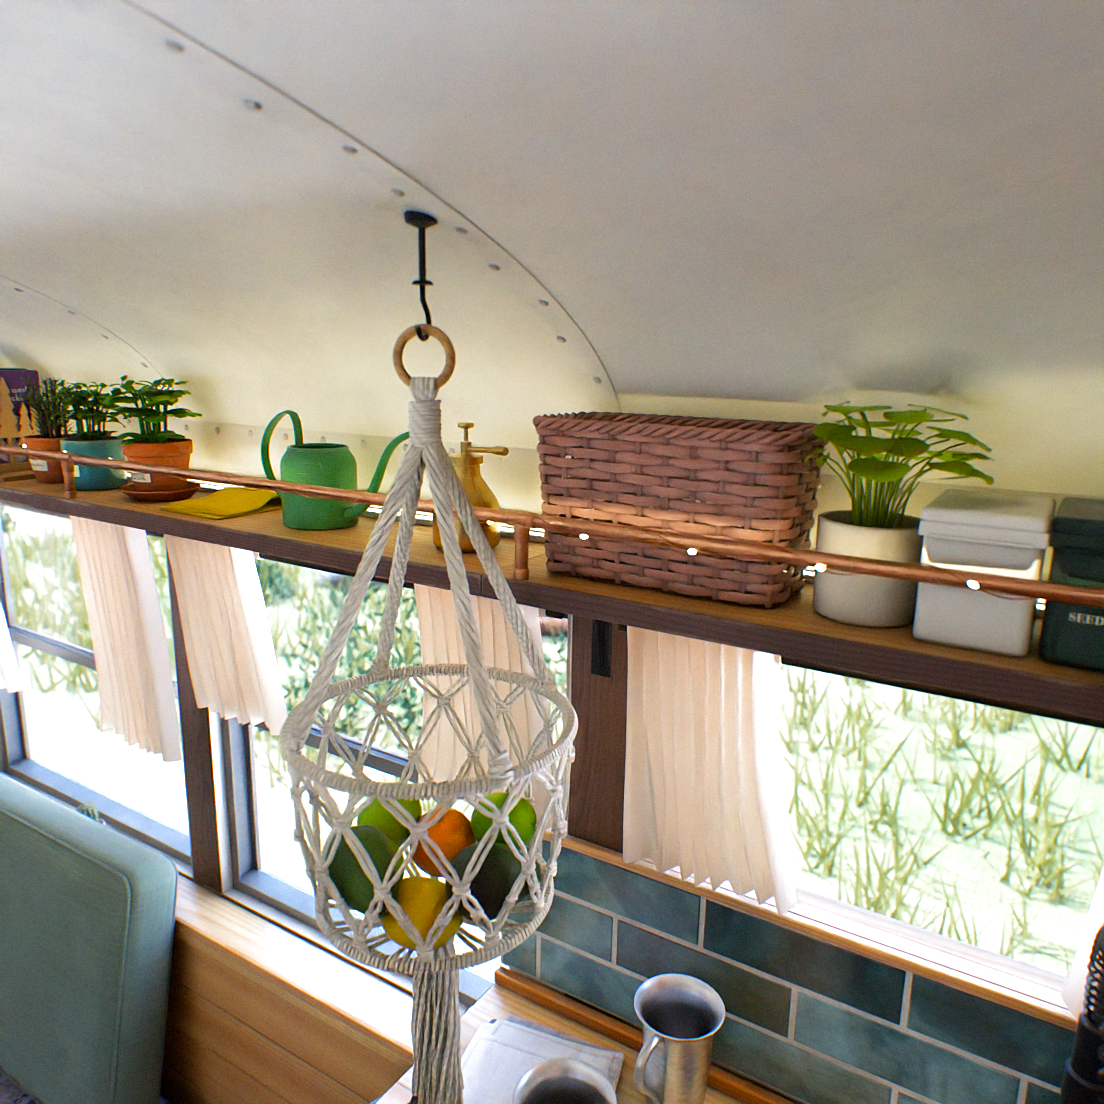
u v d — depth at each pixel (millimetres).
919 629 658
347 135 547
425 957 695
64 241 901
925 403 738
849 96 422
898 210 527
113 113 564
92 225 831
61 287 1088
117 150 630
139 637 1412
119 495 1257
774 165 502
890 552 676
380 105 502
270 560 1229
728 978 967
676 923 991
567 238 659
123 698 1492
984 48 370
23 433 1430
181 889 1517
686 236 617
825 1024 912
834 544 697
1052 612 609
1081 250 529
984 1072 831
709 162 511
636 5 373
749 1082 971
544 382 930
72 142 626
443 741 1102
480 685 671
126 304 1095
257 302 972
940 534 635
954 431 663
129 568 1360
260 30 433
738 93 434
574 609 787
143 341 1218
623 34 397
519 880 709
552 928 1094
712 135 480
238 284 930
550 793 720
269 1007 1322
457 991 846
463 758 1098
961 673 618
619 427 760
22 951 1441
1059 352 639
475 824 833
